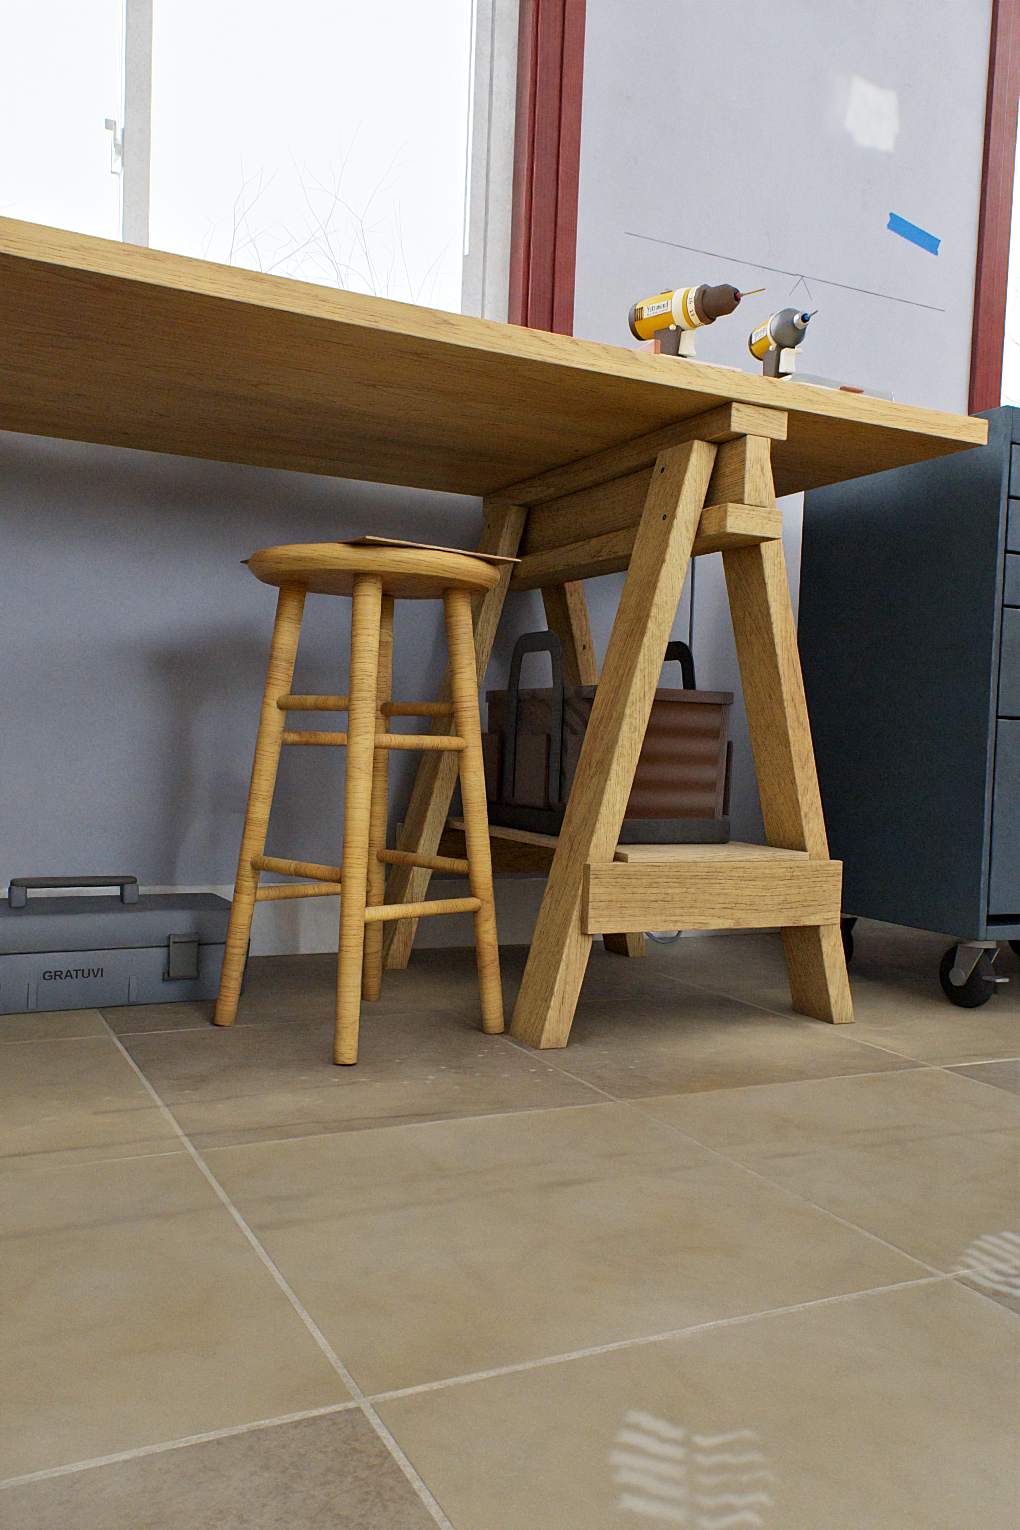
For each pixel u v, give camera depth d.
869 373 2.670
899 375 2.707
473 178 2.311
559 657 1.798
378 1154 1.135
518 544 2.100
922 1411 0.733
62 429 1.854
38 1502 0.619
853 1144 1.219
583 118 2.338
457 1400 0.723
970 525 1.854
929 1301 0.879
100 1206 0.992
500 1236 0.959
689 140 2.443
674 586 1.598
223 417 1.741
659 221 2.421
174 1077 1.362
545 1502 0.631
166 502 2.024
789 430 1.696
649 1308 0.848
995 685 1.815
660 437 1.706
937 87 2.719
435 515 2.235
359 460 1.976
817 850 1.721
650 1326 0.822
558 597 2.170
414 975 1.988
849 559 2.085
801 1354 0.794
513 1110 1.284
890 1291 0.892
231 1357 0.763
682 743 1.747
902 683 1.969
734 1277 0.903
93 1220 0.964
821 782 2.134
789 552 2.594
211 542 2.059
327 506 2.145
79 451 1.962
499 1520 0.615
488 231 2.320
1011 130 2.805
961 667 1.862
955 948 1.916
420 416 1.692
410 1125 1.224
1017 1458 0.690
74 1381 0.731
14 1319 0.803
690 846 1.717
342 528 2.158
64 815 1.973
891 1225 1.015
